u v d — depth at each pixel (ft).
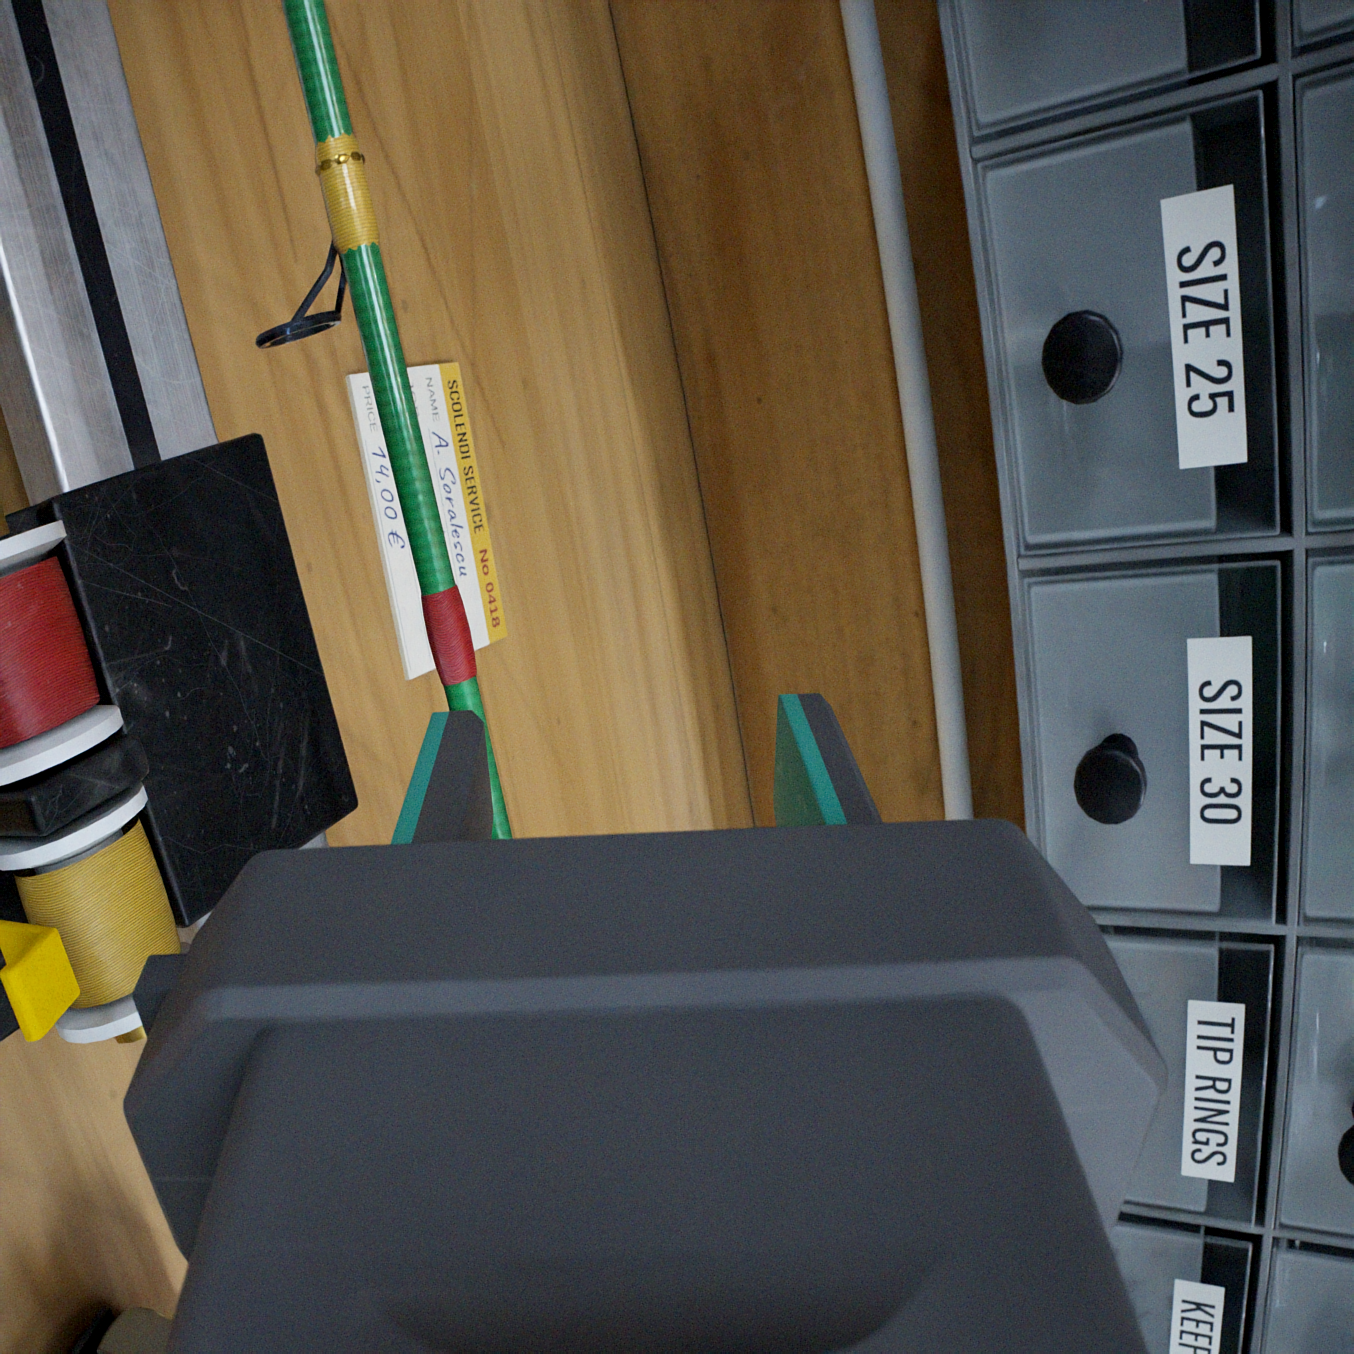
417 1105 0.326
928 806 1.727
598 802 1.524
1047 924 0.347
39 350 0.718
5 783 0.582
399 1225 0.294
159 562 0.775
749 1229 0.283
